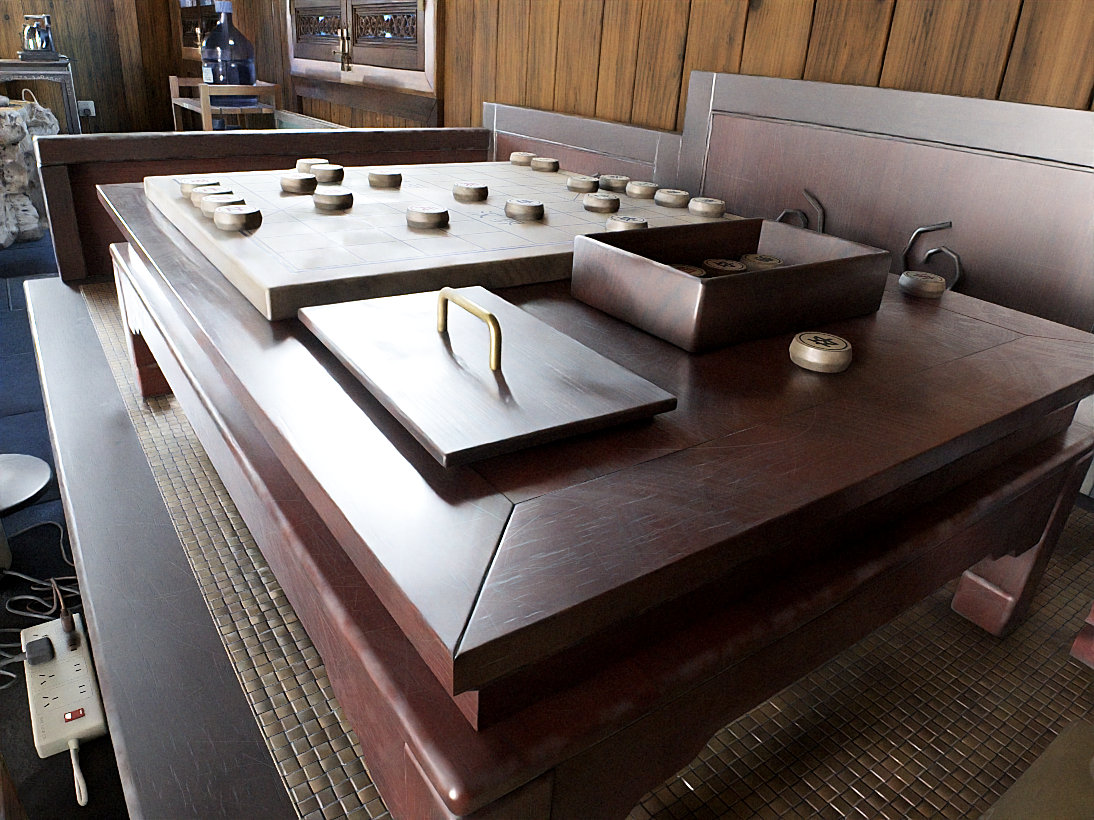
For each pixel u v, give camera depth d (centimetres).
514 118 158.9
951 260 90.1
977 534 46.0
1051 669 57.1
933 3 92.3
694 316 43.8
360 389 37.4
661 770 33.1
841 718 51.8
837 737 50.3
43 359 99.4
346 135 148.8
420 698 28.3
